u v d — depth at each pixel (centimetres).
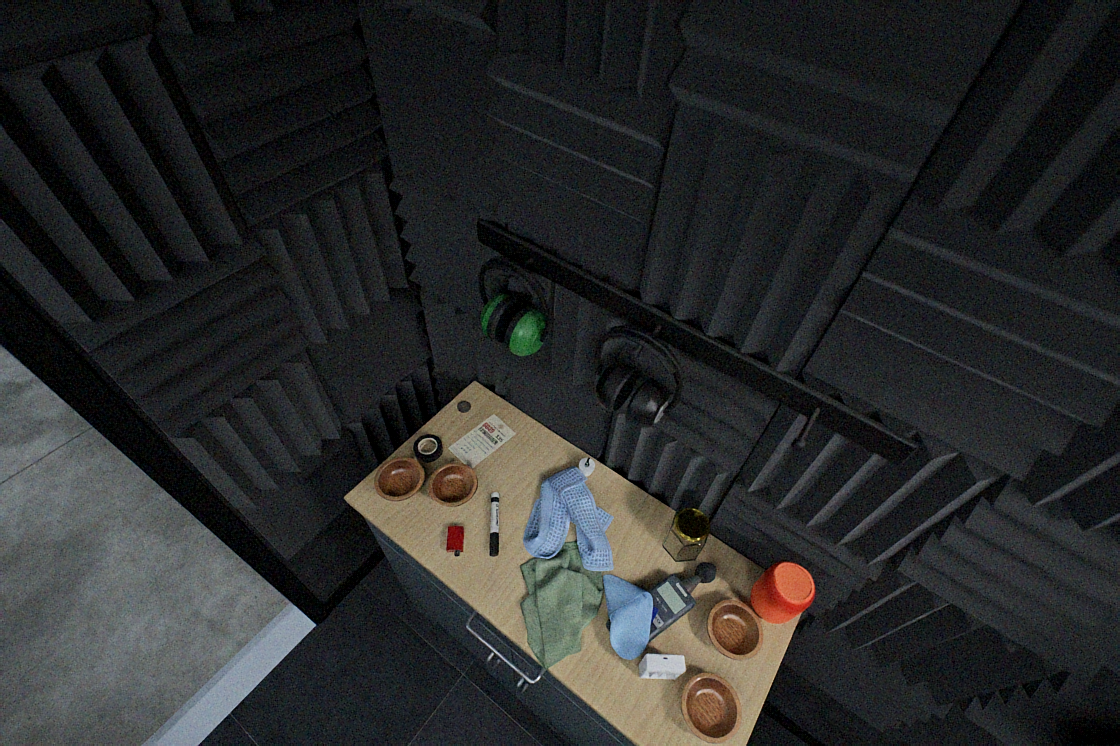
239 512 126.2
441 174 98.3
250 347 102.4
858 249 62.3
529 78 73.6
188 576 189.9
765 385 80.0
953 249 54.9
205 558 194.1
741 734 92.9
